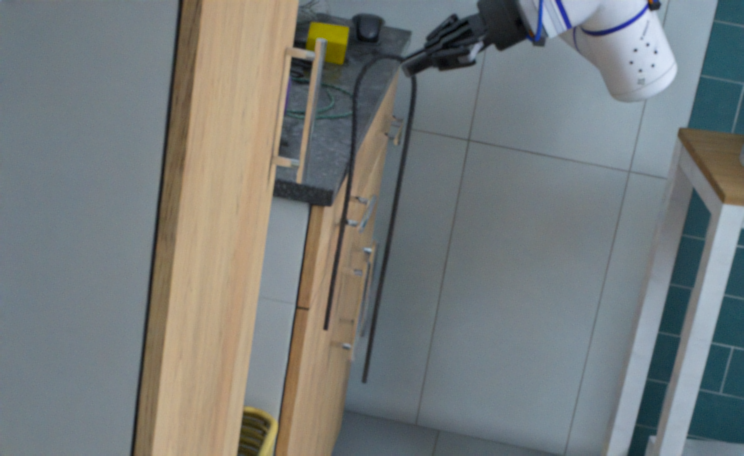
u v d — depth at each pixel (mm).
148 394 1802
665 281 3272
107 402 1810
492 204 3617
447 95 3535
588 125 3519
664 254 3247
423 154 3594
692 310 3023
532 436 3822
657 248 3241
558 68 3480
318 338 2867
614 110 3499
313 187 2568
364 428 3808
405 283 3717
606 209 3586
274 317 2672
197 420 2063
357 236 3160
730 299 3625
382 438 3782
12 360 1806
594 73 3474
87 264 1749
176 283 1769
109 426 1822
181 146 1685
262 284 2652
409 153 3597
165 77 1657
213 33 1696
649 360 3343
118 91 1670
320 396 3092
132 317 1766
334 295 2977
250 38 1896
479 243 3656
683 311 3651
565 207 3597
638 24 2592
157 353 1781
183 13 1631
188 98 1664
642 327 3311
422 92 3540
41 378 1810
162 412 1836
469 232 3649
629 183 3556
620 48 2607
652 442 3379
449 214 3639
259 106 2042
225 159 1896
